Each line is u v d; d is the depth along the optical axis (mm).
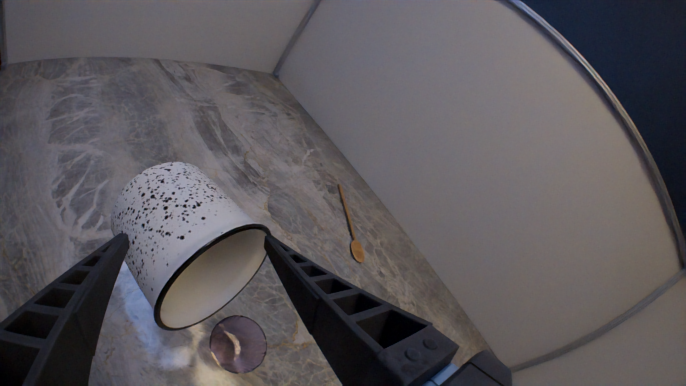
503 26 531
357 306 85
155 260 92
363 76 880
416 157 820
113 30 490
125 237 91
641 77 587
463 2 583
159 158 481
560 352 515
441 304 738
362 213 818
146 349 251
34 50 301
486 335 735
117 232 104
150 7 524
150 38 613
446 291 807
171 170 126
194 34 722
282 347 385
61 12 303
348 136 981
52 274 208
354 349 60
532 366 588
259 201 590
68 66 414
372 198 922
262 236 152
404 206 886
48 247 222
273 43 1003
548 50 464
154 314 86
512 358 663
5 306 114
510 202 640
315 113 1064
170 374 249
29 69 301
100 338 213
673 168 578
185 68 761
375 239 765
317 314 79
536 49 488
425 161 802
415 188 845
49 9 262
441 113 732
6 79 231
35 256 197
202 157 565
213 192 132
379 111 872
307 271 105
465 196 734
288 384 339
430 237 840
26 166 240
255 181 626
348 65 908
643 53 461
